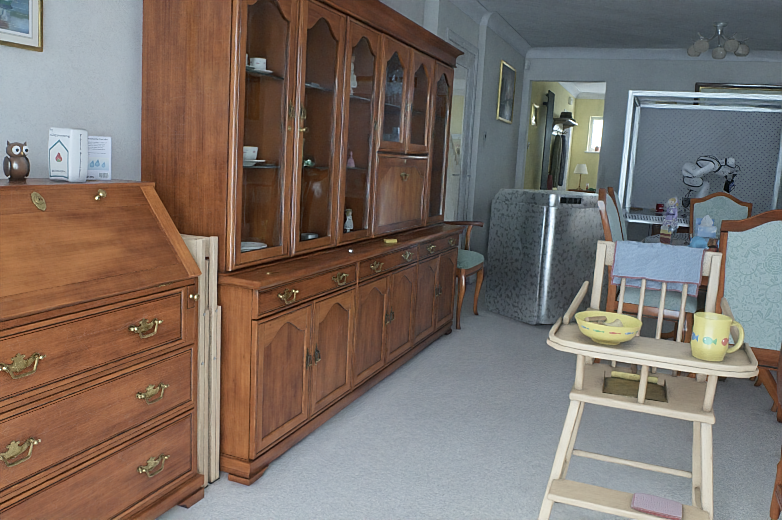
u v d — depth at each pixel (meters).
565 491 1.716
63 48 2.042
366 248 3.061
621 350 1.477
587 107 11.712
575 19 5.929
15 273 1.500
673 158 6.546
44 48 1.978
